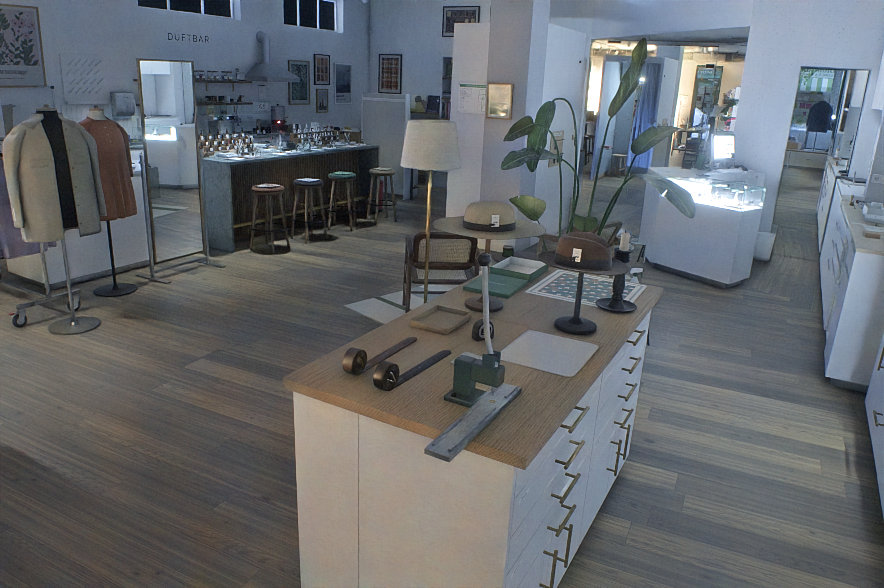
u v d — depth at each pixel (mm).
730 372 4196
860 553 2532
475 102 7143
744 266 6033
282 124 9833
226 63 9050
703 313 5308
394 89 11775
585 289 2739
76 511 2598
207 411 3440
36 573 2256
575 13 9866
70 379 3714
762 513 2774
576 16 9870
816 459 3207
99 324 4516
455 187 7556
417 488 1703
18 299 4955
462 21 10793
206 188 6450
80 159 4152
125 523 2547
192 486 2805
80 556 2354
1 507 2590
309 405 1831
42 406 3399
